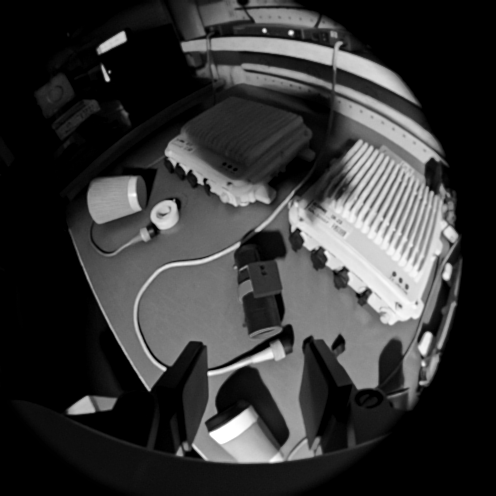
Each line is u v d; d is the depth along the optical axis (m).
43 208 1.134
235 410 0.224
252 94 0.692
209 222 0.441
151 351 0.344
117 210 0.463
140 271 0.426
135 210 0.479
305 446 0.214
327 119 0.533
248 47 0.381
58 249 1.879
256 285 0.267
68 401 1.122
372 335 0.265
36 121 7.117
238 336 0.326
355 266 0.276
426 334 0.208
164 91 0.845
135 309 0.382
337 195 0.307
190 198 0.486
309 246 0.341
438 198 0.286
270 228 0.402
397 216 0.250
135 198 0.453
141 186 0.489
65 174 0.744
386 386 0.216
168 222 0.448
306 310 0.317
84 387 1.163
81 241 0.518
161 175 0.554
